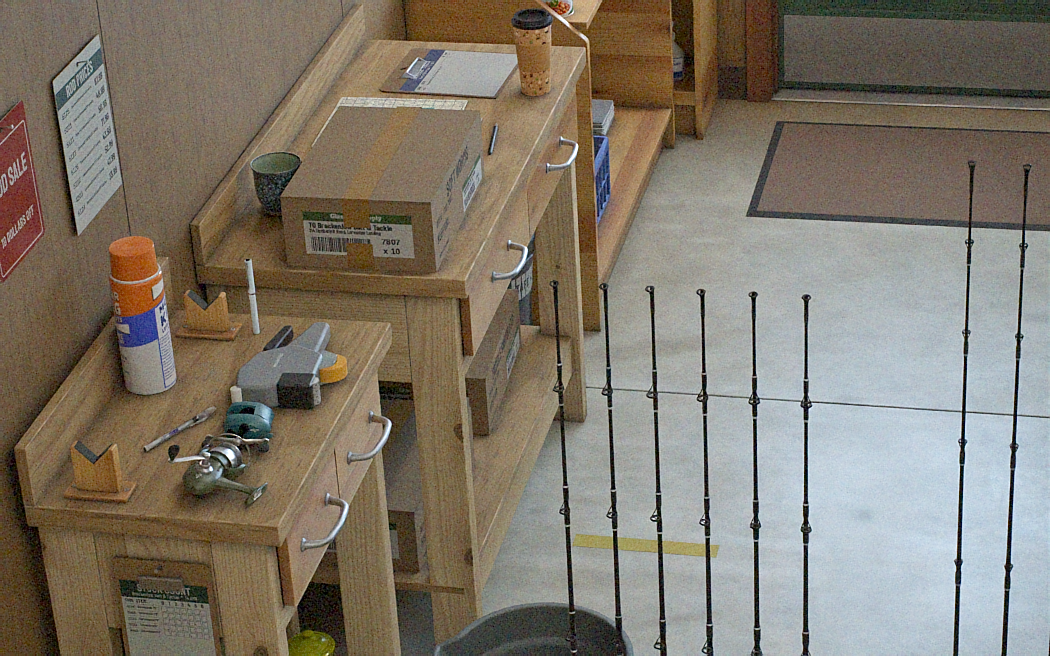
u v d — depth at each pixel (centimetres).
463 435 451.6
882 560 506.4
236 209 458.7
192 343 414.8
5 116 362.9
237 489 370.1
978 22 692.4
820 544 512.7
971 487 528.1
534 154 480.7
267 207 458.9
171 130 430.0
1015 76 697.5
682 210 651.5
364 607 440.1
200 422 392.0
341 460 398.1
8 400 371.3
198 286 447.7
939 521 517.5
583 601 499.9
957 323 590.4
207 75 445.7
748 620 491.0
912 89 706.5
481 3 562.6
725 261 625.0
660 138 664.9
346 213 434.4
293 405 393.5
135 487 375.5
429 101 501.0
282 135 482.1
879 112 698.3
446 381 446.7
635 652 483.9
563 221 536.9
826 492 529.7
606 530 521.8
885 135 683.0
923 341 583.8
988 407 556.2
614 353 587.3
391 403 502.4
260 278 442.8
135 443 387.5
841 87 711.1
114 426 392.5
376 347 410.0
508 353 533.5
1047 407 554.7
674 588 502.0
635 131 667.6
